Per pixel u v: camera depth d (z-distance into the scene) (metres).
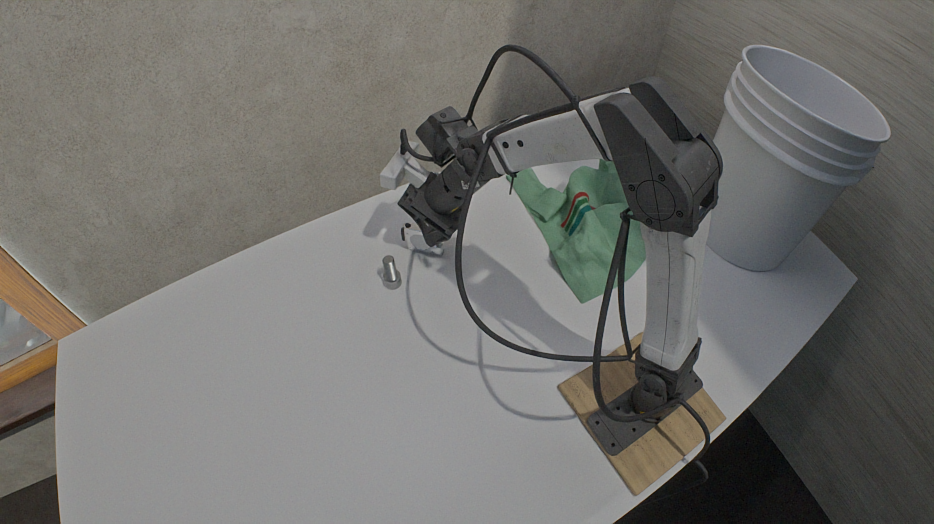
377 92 0.865
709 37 1.004
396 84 0.873
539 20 0.910
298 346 0.656
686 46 1.090
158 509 0.475
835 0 0.643
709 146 0.347
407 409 0.602
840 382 0.989
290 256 0.766
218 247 0.927
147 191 0.722
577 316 0.701
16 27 0.378
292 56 0.705
